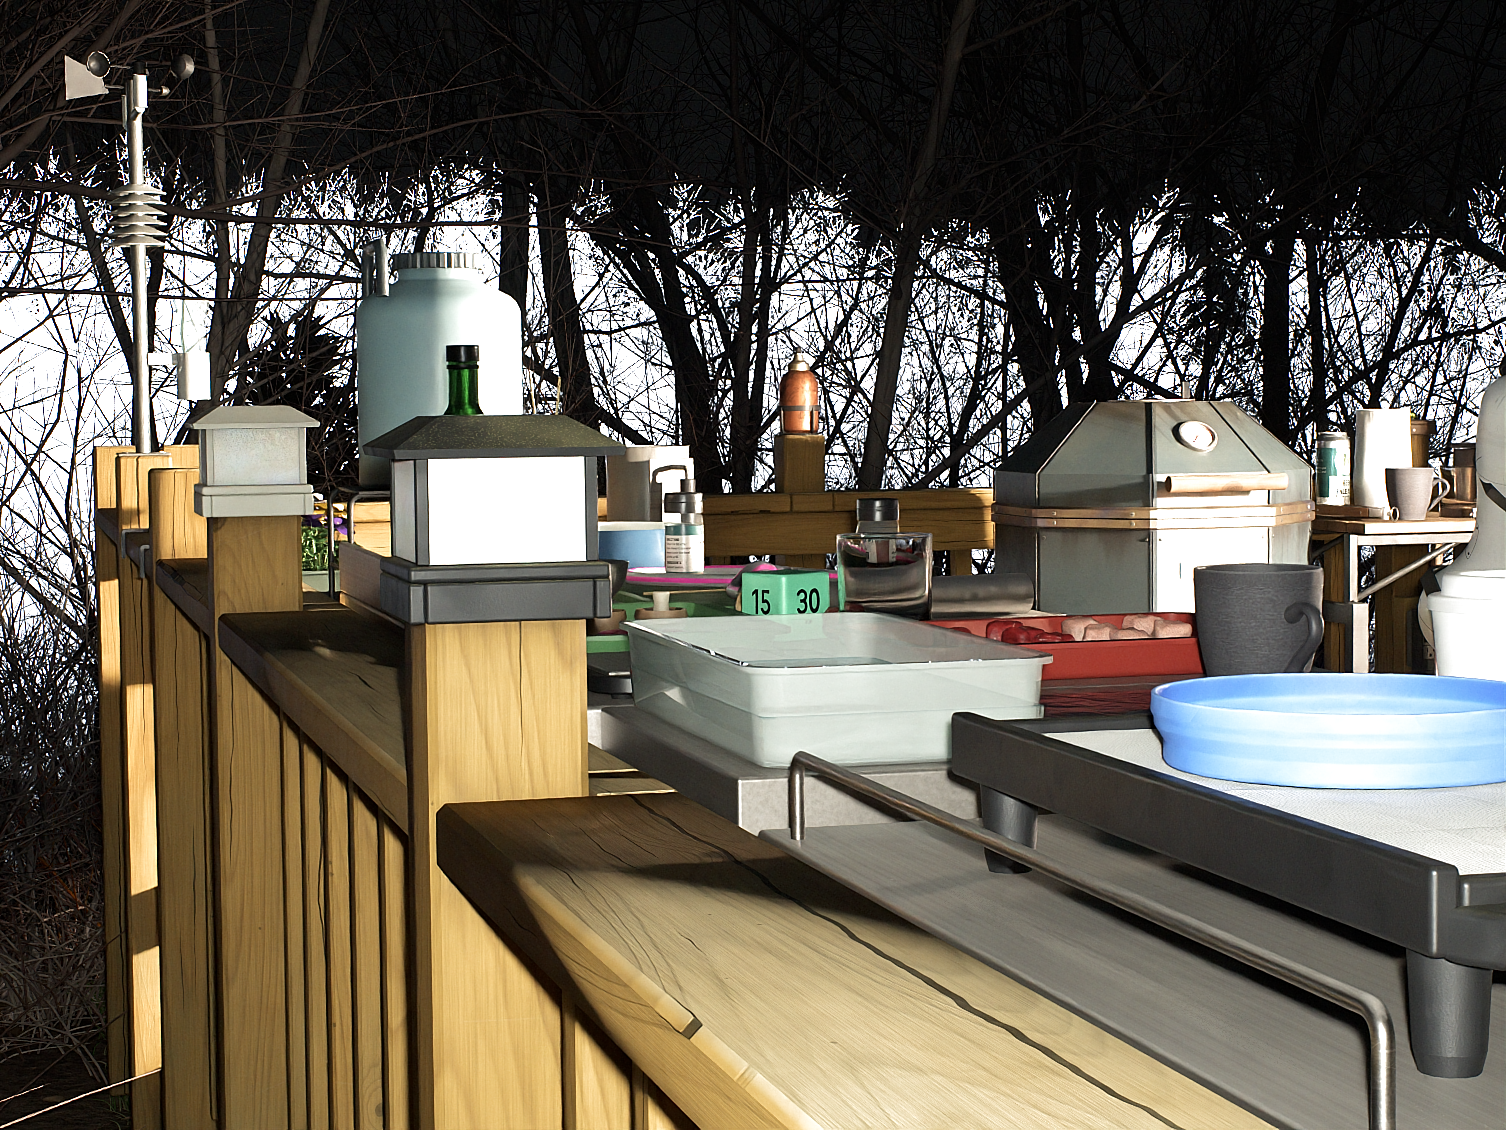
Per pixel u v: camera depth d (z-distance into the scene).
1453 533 5.243
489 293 3.569
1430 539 5.232
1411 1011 1.010
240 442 2.898
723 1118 0.961
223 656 2.909
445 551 1.546
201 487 2.896
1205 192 16.092
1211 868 1.147
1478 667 1.571
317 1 15.812
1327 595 6.330
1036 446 5.267
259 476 2.905
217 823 2.950
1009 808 1.419
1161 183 13.503
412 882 1.627
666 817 1.490
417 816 1.602
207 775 3.765
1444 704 1.365
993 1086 0.913
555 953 1.236
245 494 2.896
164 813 3.893
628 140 17.408
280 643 2.547
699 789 1.741
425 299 3.525
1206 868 1.153
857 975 1.087
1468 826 1.128
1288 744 1.224
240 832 2.924
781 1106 0.900
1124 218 17.663
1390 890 1.002
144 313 4.761
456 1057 1.567
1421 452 6.348
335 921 2.452
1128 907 1.090
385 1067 2.137
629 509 5.150
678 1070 1.022
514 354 3.592
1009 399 14.680
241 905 2.929
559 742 1.571
